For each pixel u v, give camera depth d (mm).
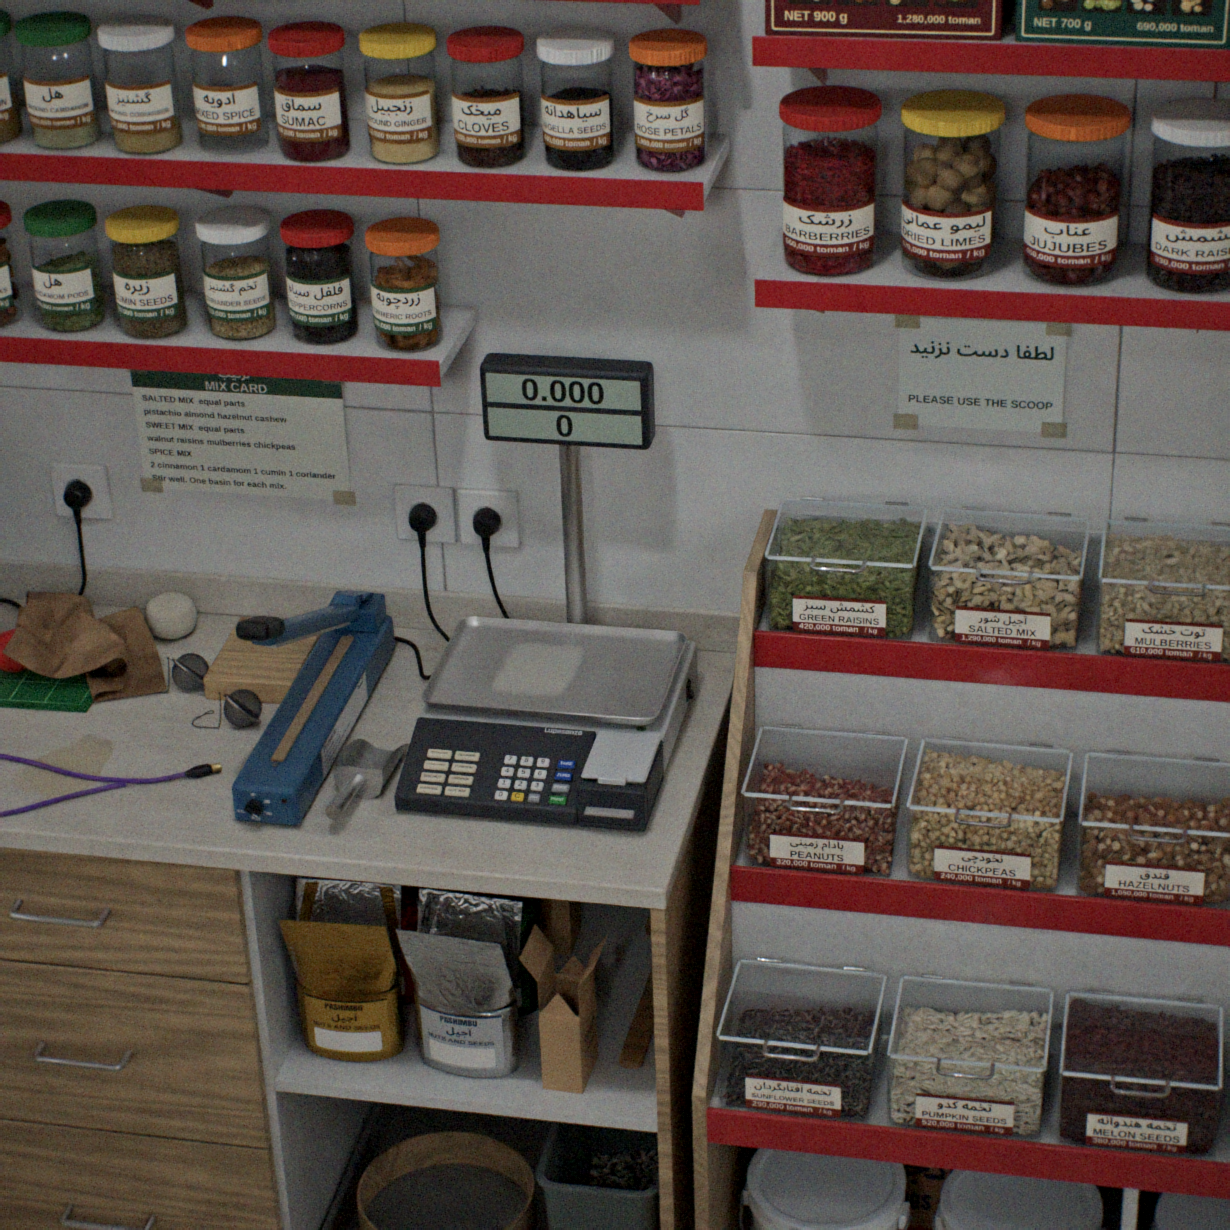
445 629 3894
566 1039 3583
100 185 3684
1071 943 3462
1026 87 3363
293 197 3635
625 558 3795
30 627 3824
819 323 3568
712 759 3616
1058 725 3540
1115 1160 3362
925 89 3390
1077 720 3531
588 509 3770
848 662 3555
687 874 3546
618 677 3598
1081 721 3530
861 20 3188
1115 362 3511
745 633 3553
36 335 3616
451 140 3474
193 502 3894
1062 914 3440
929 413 3595
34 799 3554
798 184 3317
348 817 3493
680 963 3542
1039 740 3556
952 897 3461
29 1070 3716
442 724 3549
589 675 3605
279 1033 3673
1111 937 3445
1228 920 3394
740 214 3518
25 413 3880
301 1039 3739
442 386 3724
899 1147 3420
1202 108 3239
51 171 3470
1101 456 3578
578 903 3921
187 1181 3756
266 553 3911
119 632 3858
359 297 3687
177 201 3672
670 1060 3519
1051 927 3452
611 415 3534
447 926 3620
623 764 3443
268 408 3793
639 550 3785
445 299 3660
